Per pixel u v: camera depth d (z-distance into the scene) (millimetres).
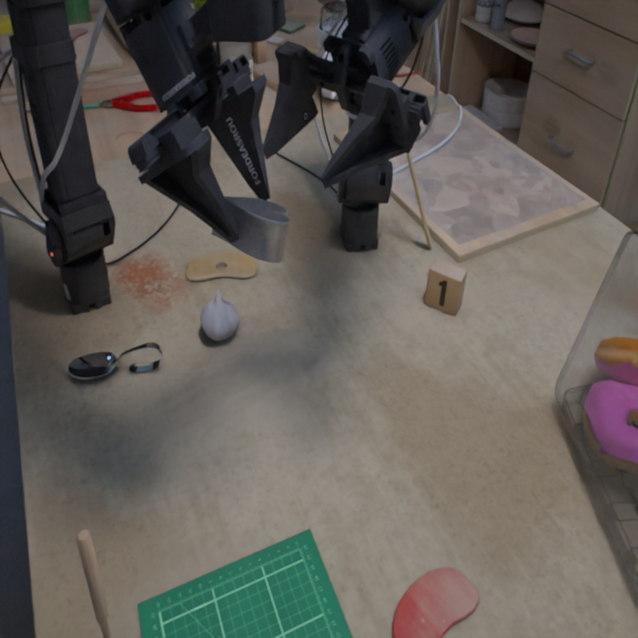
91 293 818
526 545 606
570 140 2430
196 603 548
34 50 647
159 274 896
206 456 668
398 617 545
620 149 2249
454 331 832
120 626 534
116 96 1355
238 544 595
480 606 560
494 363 790
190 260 925
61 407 709
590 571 589
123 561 577
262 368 767
